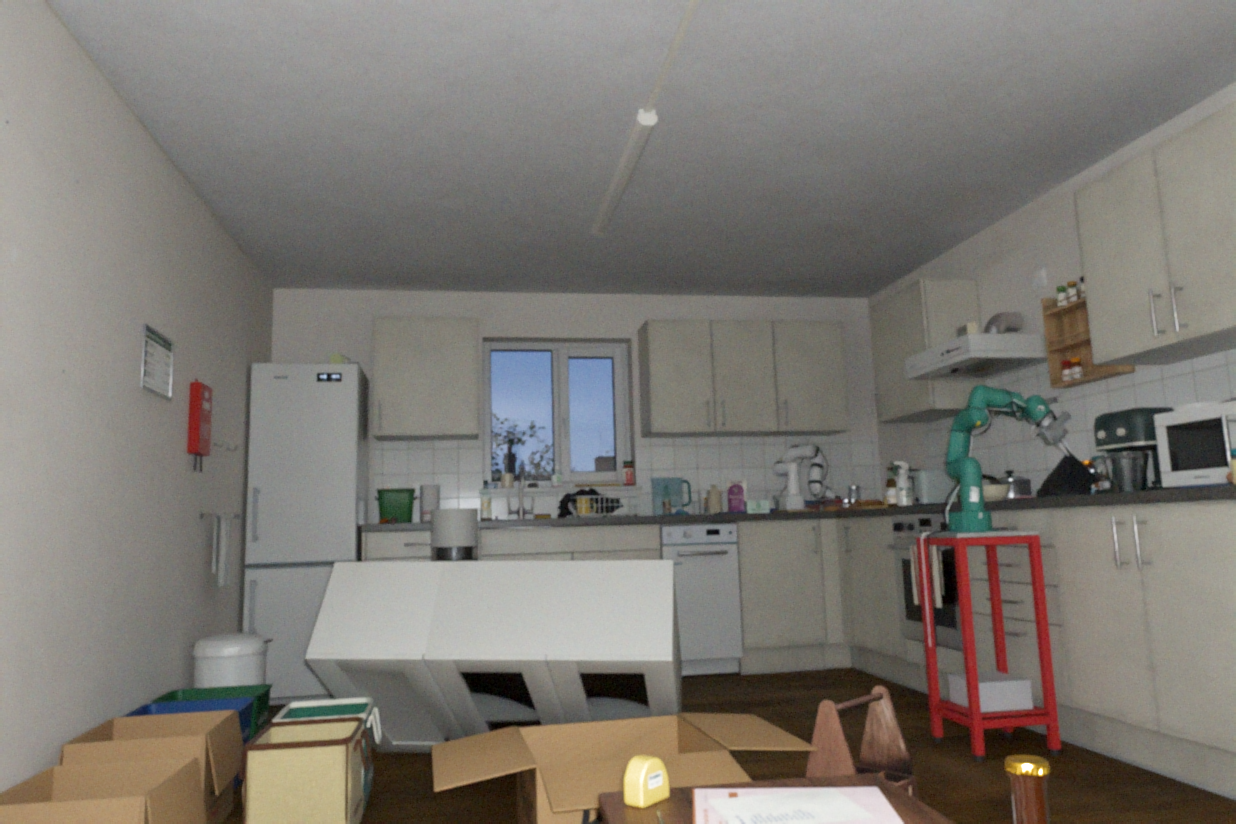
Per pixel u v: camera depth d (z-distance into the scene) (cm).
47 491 242.9
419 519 524.2
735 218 434.4
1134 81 309.1
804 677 478.4
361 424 486.9
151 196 324.5
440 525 439.6
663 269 516.1
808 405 543.7
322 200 395.1
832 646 505.4
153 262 326.3
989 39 279.2
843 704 240.4
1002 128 343.2
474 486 532.7
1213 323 281.8
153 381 324.6
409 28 263.4
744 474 562.8
